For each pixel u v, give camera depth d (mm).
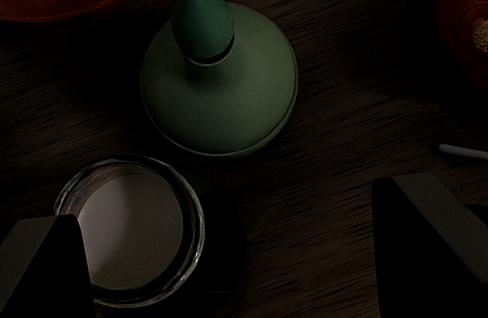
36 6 341
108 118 352
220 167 345
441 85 342
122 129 351
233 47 260
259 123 292
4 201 351
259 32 291
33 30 362
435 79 342
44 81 358
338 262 334
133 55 356
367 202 337
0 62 361
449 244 74
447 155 337
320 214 338
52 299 83
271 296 335
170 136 303
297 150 343
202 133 291
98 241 226
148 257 224
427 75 343
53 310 83
